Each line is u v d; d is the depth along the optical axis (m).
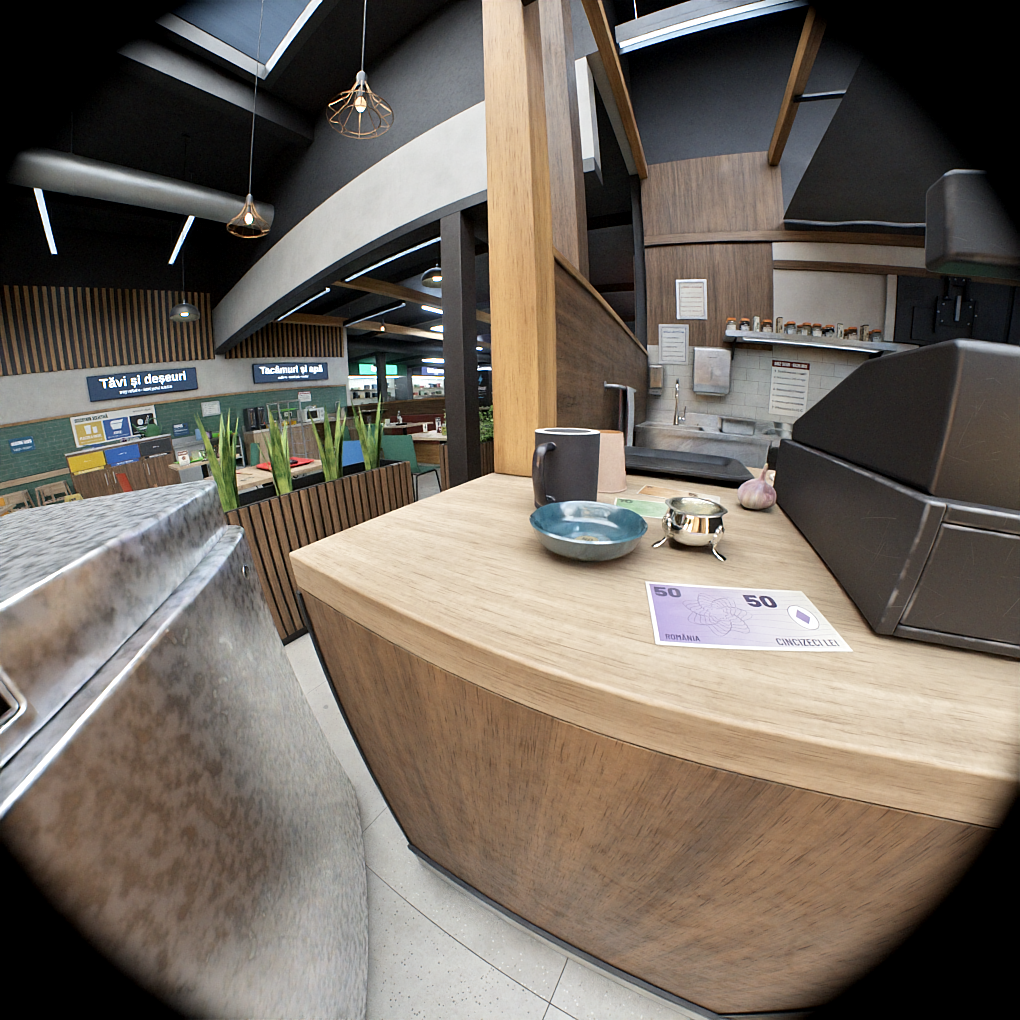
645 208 2.042
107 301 2.837
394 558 0.304
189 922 0.133
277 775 0.365
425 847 0.503
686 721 0.133
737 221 1.735
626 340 1.647
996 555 0.093
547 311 0.530
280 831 0.312
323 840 0.419
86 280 2.517
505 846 0.293
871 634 0.149
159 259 3.244
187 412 4.297
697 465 0.686
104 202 1.911
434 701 0.243
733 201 1.689
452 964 0.387
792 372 1.904
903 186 0.836
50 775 0.093
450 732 0.249
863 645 0.143
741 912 0.144
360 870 0.517
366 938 0.399
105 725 0.142
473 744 0.237
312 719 0.618
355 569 0.282
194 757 0.221
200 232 3.372
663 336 2.357
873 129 0.640
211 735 0.258
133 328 3.254
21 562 0.157
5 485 2.179
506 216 0.460
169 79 1.053
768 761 0.114
